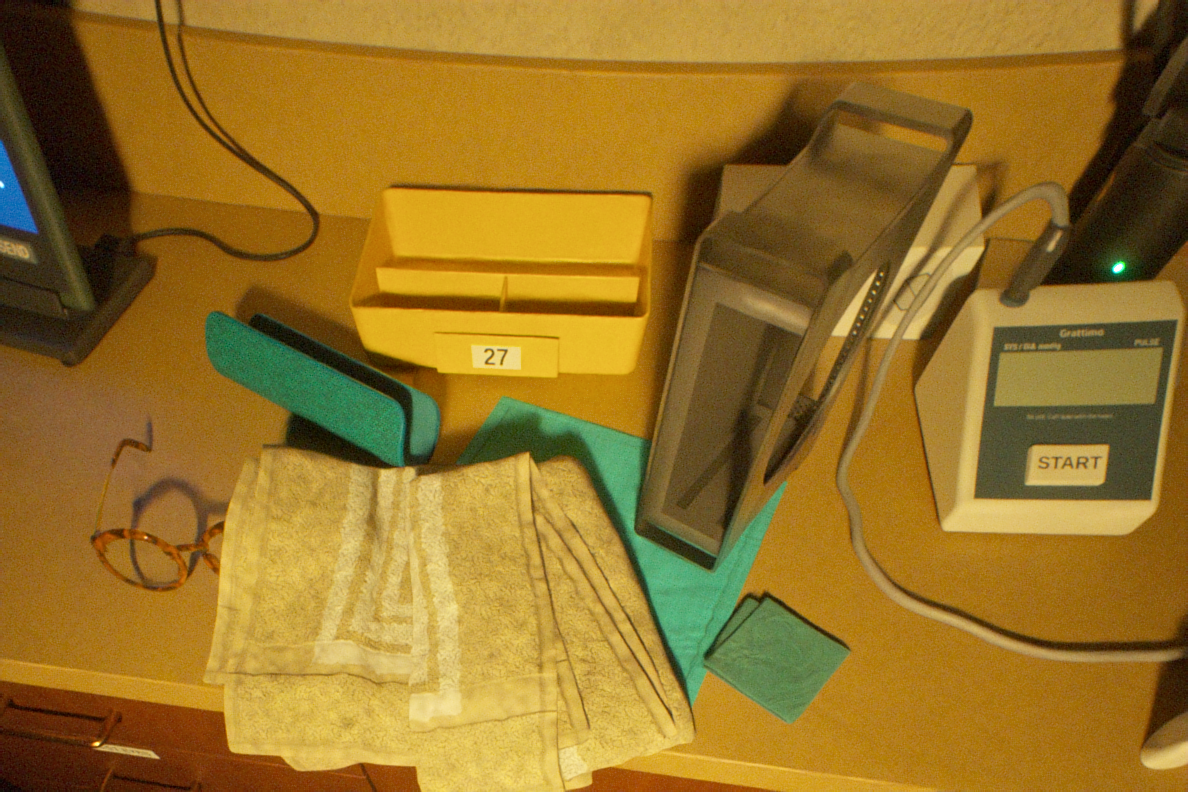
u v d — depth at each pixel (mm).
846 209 323
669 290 577
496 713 375
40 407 535
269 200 632
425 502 422
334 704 396
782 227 319
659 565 454
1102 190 505
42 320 553
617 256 584
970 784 384
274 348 478
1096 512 432
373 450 480
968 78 499
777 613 431
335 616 412
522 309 559
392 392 489
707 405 393
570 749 369
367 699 400
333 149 589
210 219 634
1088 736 395
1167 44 439
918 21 493
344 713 395
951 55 504
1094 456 426
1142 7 480
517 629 385
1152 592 434
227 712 417
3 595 459
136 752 616
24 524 485
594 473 491
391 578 437
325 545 430
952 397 456
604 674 380
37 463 510
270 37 548
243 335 487
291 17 541
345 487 444
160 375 548
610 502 479
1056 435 432
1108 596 434
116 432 522
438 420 481
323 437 515
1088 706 403
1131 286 442
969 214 500
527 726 369
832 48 507
